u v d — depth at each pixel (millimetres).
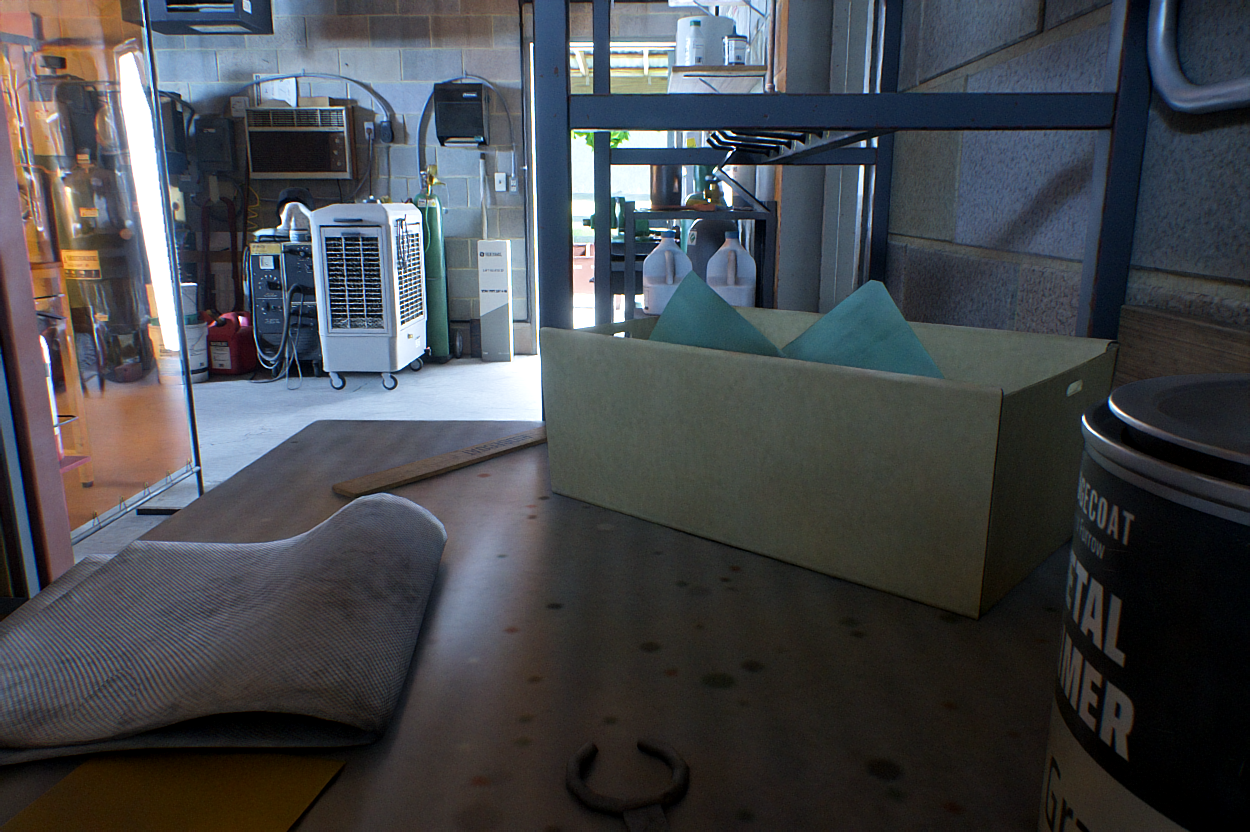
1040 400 369
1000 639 349
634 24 5874
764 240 2902
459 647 343
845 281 2546
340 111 6083
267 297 5366
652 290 2753
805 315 562
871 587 393
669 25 5870
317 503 506
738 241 2759
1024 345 477
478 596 387
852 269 2538
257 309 5377
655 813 245
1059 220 810
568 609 375
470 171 6116
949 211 1110
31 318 1964
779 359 399
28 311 1955
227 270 6239
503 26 5898
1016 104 658
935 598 374
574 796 257
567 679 320
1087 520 180
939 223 1148
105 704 290
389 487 529
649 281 2769
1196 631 152
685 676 322
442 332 6052
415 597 358
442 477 553
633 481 476
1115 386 670
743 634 353
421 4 5880
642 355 451
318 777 263
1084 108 657
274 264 5325
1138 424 167
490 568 416
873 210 1371
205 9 5142
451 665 330
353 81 5978
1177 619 155
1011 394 343
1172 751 158
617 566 419
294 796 255
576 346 480
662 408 450
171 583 384
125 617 353
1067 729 188
